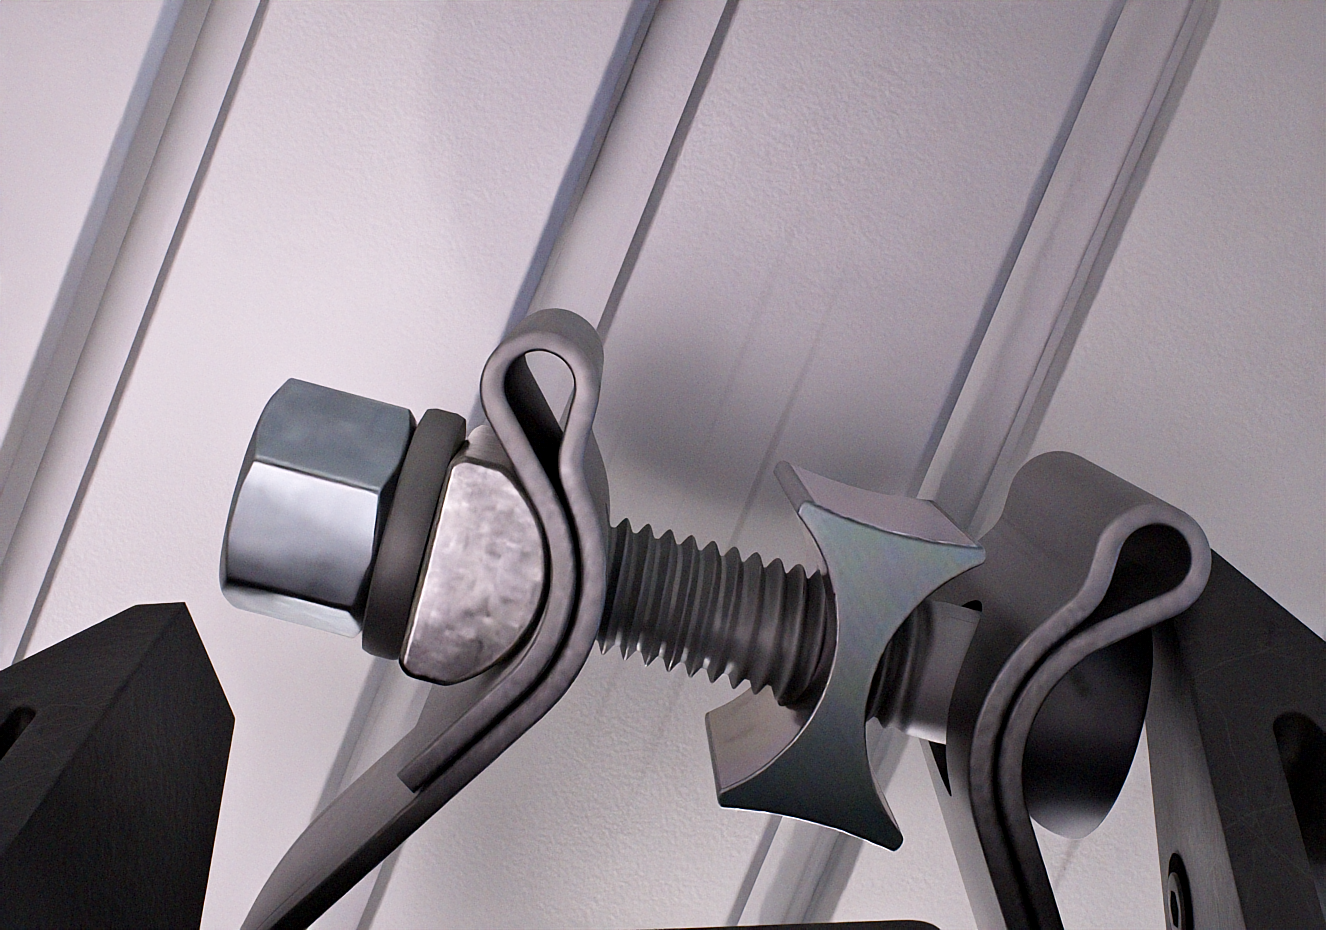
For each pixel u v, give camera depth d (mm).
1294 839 132
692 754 224
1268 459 218
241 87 221
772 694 163
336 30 219
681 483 222
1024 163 217
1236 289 216
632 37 219
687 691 224
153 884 146
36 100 222
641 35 224
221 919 229
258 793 227
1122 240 217
